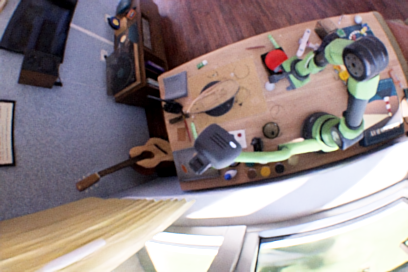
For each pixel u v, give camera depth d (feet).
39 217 1.300
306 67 1.159
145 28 4.651
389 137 1.309
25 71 1.629
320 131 1.477
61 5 2.529
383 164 1.006
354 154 1.702
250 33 4.656
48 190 2.183
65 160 2.774
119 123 4.673
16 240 0.570
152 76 4.923
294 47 2.045
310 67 1.099
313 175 1.358
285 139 2.134
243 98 2.364
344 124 0.963
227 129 2.469
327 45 0.763
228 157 0.944
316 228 1.159
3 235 0.519
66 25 2.815
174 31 5.822
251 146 2.326
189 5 5.582
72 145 3.038
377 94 1.390
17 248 0.446
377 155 1.049
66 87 3.082
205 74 2.604
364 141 1.501
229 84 2.243
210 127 1.051
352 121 0.853
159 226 1.115
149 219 1.316
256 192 1.569
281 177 2.229
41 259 0.467
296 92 2.066
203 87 2.616
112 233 1.009
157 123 6.028
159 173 5.800
